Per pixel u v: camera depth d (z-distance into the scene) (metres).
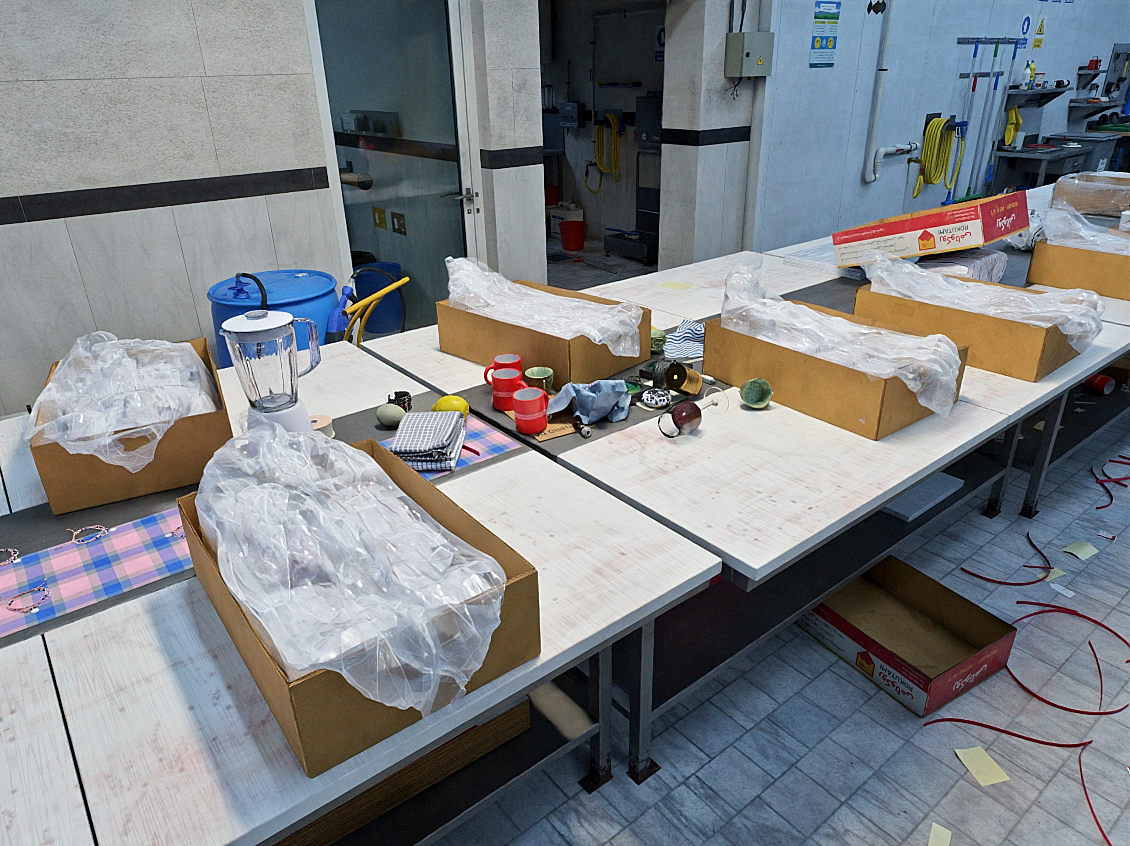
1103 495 3.216
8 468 1.820
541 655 1.203
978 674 2.231
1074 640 2.423
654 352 2.436
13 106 2.823
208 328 3.506
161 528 1.563
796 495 1.629
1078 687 2.243
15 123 2.842
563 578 1.382
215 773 1.013
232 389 2.246
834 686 2.267
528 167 4.315
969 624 2.393
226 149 3.316
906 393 1.858
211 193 3.333
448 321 2.429
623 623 1.291
